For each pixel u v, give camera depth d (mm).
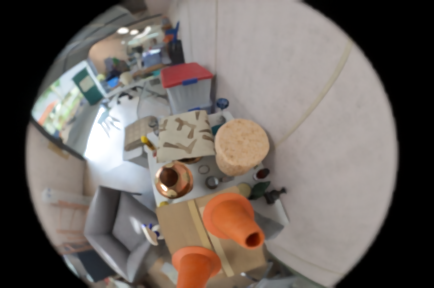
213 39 518
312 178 319
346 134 148
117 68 2283
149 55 1337
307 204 354
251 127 420
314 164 300
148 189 1265
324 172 257
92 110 2314
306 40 99
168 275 698
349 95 93
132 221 667
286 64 237
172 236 275
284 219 490
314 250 245
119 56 2752
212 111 1373
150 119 1061
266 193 501
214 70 797
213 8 221
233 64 521
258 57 329
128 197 827
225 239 275
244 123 425
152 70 1240
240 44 358
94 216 466
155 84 1805
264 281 403
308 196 348
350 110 110
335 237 150
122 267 302
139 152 1024
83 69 1005
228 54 500
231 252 251
